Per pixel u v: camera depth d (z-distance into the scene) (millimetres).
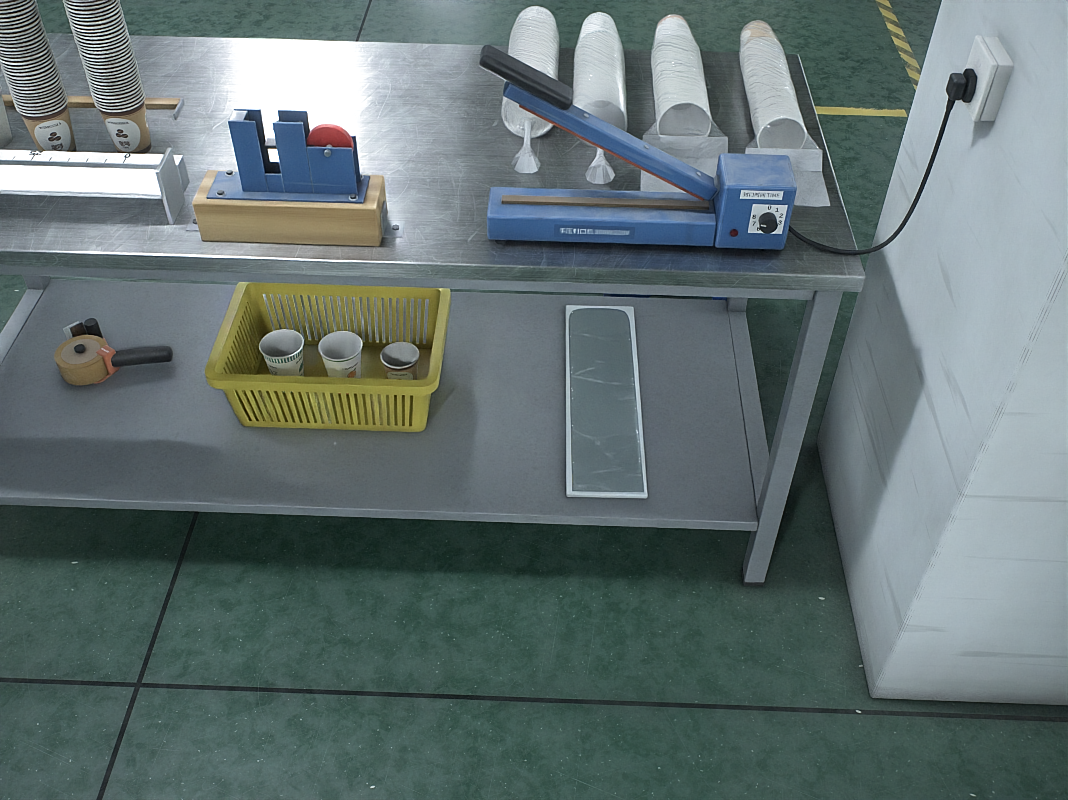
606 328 2369
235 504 2009
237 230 1581
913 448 1760
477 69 1996
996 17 1478
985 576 1683
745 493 2044
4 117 1761
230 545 2188
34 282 2447
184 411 2183
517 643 2030
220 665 1988
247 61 2007
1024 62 1383
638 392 2224
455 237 1614
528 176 1737
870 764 1864
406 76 1973
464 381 2257
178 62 2000
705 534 2224
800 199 1692
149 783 1822
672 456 2110
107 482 2043
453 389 2239
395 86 1945
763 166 1546
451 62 2014
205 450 2106
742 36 2003
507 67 1424
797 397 1761
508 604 2093
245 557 2167
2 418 2162
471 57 2029
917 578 1721
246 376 2027
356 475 2064
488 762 1857
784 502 1948
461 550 2186
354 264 1574
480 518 2011
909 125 1835
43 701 1930
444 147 1797
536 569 2154
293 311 2274
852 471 2113
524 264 1568
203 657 2000
